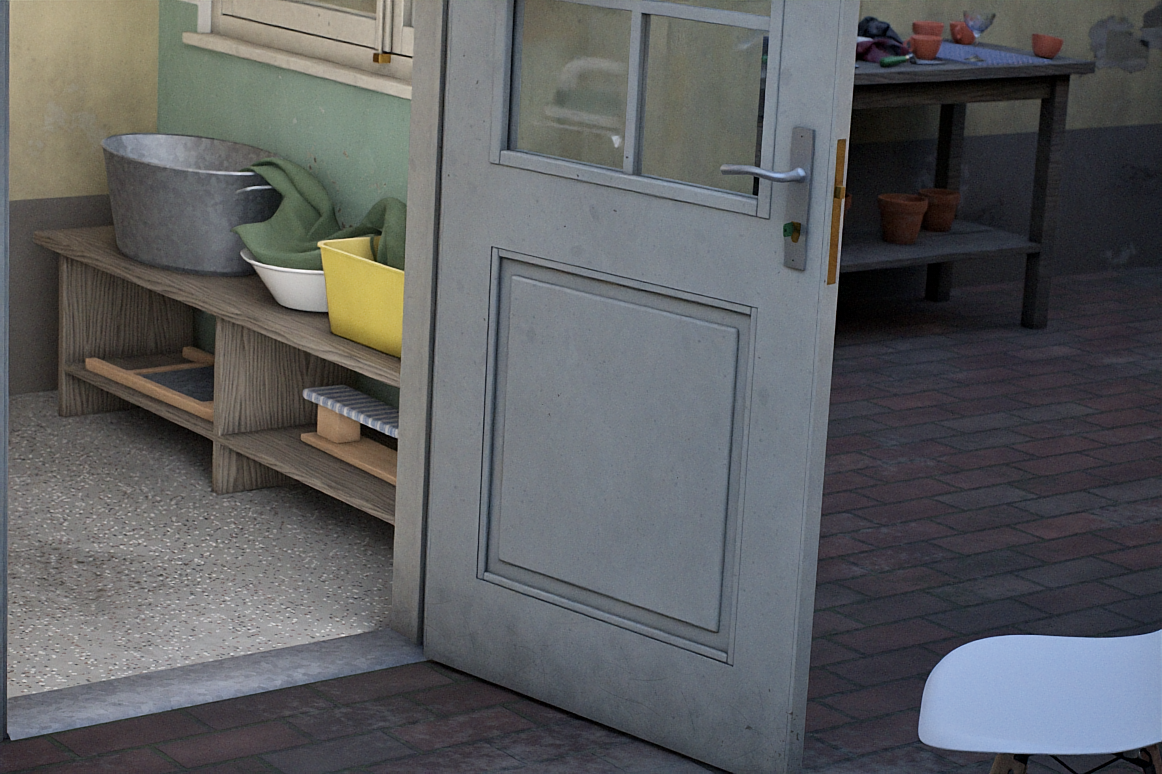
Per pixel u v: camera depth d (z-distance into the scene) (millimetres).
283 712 4914
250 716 4886
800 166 4420
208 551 5815
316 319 5974
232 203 6289
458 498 5077
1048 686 3990
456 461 5067
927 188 8809
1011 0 8852
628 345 4741
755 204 4497
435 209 5079
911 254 8092
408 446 5249
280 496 6244
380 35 6237
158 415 6885
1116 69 9222
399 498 5292
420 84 5092
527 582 5002
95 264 6524
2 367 4556
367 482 5881
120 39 6968
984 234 8491
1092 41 9120
